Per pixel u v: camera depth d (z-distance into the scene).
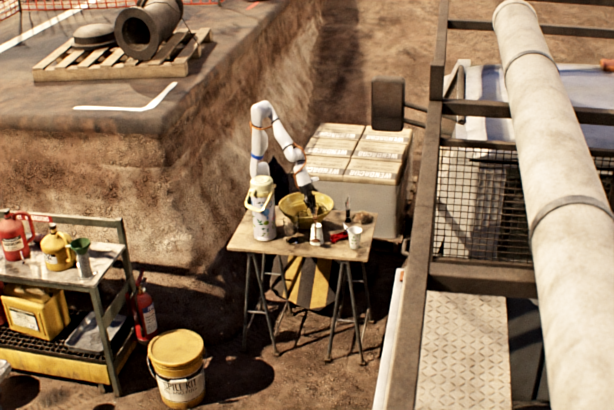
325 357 4.357
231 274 4.863
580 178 1.361
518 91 1.906
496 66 3.220
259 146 4.035
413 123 3.980
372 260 5.151
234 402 4.057
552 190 1.347
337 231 4.156
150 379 4.242
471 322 2.330
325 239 4.081
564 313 1.032
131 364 4.367
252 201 3.987
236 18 6.605
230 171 5.422
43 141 4.635
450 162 2.489
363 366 4.299
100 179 4.607
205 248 4.733
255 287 5.019
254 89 6.286
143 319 4.104
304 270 4.677
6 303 4.123
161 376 3.899
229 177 5.366
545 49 2.199
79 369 4.067
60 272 3.818
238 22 6.461
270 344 4.514
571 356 0.947
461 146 2.305
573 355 0.944
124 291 4.087
